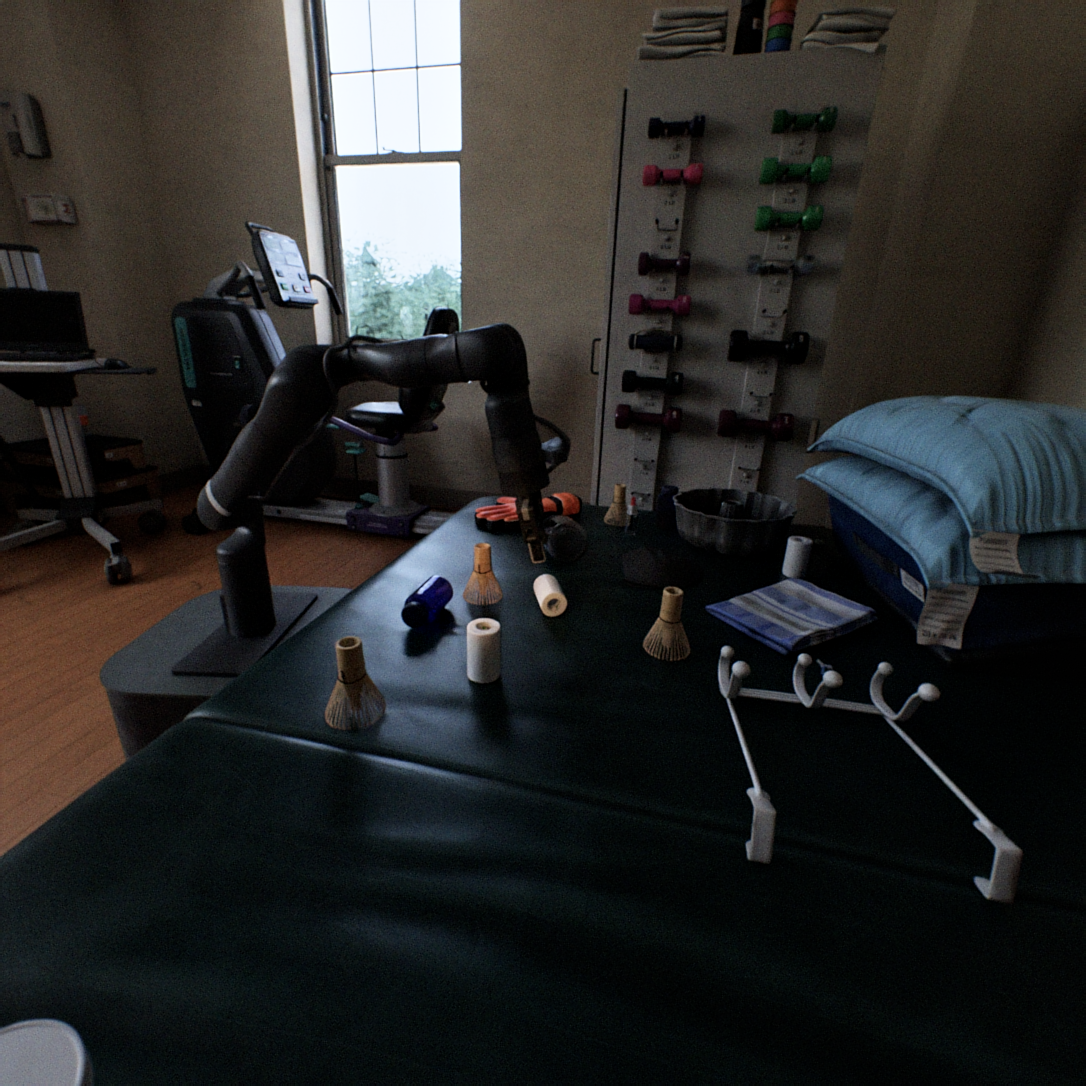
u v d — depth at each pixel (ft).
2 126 8.620
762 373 5.201
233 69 8.748
